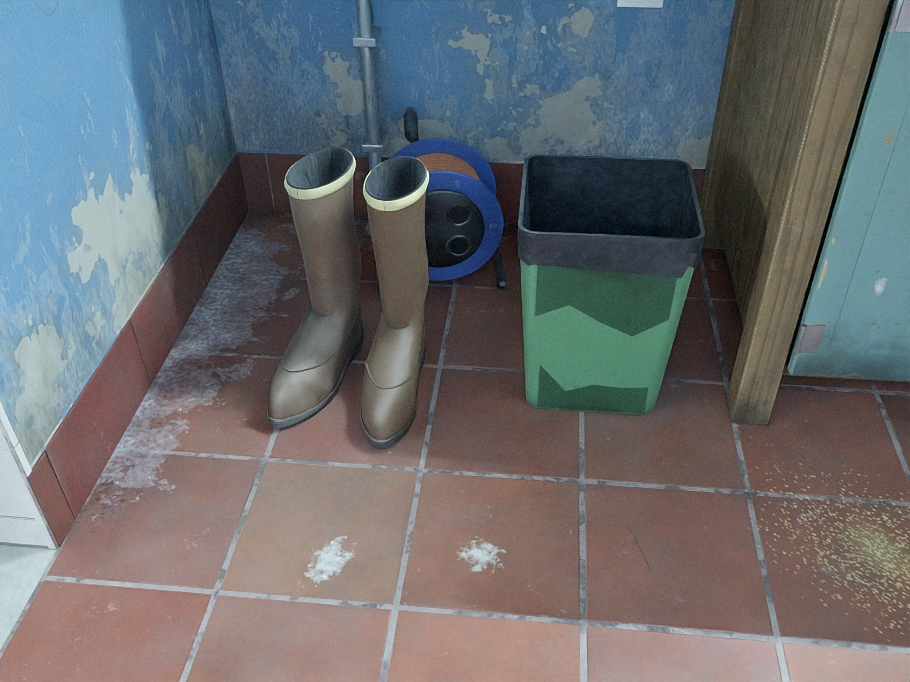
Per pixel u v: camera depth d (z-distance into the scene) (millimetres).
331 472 1378
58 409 1250
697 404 1488
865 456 1390
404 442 1428
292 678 1107
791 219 1209
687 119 1762
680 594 1196
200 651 1138
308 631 1159
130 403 1465
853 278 1231
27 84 1133
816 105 1106
